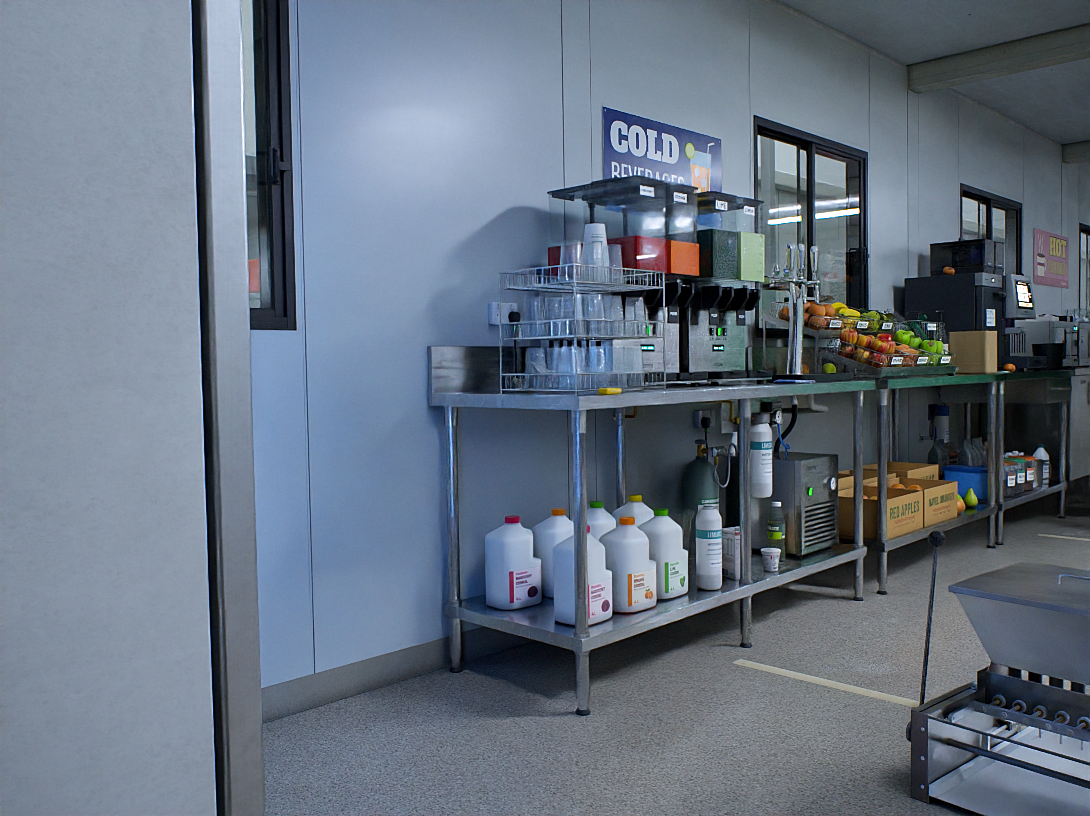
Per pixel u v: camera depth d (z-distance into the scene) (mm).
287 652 2671
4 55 751
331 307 2754
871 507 4001
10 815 764
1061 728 2012
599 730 2530
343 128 2772
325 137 2729
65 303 788
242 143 901
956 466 5180
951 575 4253
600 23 3574
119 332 820
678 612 2932
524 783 2216
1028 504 6247
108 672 818
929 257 5778
